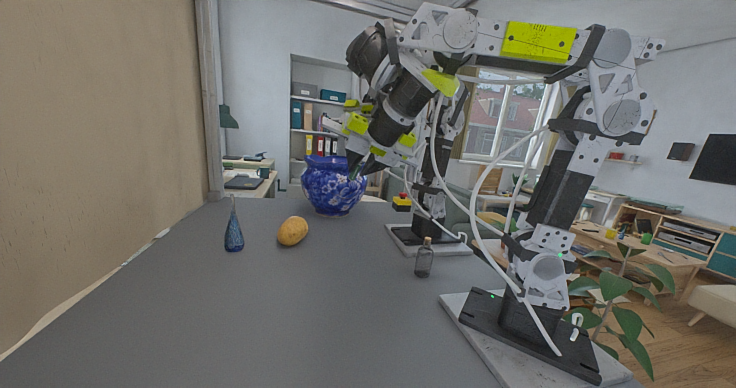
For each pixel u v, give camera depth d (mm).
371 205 1167
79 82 421
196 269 543
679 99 3317
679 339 1822
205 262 572
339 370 355
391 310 488
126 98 532
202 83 880
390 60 344
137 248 585
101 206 474
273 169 2766
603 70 310
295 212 958
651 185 3560
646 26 2887
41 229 377
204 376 325
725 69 2959
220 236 701
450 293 565
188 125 810
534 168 4408
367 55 356
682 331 1916
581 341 431
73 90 412
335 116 3236
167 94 683
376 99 441
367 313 472
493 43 326
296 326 423
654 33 3019
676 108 3341
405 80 357
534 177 4515
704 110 3106
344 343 400
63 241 409
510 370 370
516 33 316
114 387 301
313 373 346
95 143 456
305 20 2867
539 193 410
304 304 476
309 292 512
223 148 2936
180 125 771
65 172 407
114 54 494
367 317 462
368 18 3036
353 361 371
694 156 3175
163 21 656
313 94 2850
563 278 387
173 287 480
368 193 3718
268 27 2792
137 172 575
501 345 415
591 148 341
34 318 368
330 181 852
